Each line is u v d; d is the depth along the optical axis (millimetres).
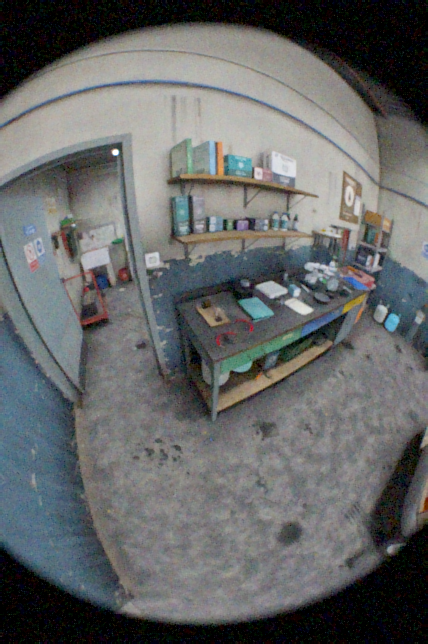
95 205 3041
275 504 879
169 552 580
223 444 1357
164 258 1187
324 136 897
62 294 1776
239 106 654
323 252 1862
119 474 1100
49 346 1265
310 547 454
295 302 1397
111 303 3240
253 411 1592
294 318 1228
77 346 1962
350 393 1576
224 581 328
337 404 1508
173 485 1071
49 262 1478
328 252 1826
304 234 1267
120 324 2716
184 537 705
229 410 1620
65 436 1124
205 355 1146
